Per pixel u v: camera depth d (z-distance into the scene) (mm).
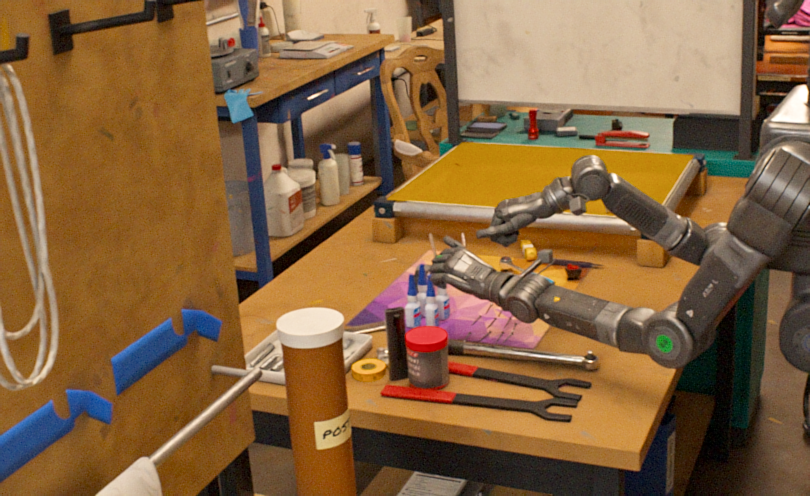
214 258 1509
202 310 1491
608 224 2563
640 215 2116
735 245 1710
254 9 5279
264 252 4505
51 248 1210
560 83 3302
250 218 4676
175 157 1409
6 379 1160
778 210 1641
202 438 1513
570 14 3224
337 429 1491
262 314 2429
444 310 2331
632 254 2625
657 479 2663
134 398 1367
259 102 4299
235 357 1576
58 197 1215
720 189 3031
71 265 1243
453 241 2211
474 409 1979
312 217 5099
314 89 4776
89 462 1295
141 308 1368
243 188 4761
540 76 3320
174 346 1437
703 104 3154
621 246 2677
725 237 1725
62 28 1187
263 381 2127
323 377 1459
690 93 3159
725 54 3085
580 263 2564
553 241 2738
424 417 1963
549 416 1924
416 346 2026
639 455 1814
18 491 1187
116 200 1308
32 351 1194
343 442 1504
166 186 1396
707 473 3292
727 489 3205
